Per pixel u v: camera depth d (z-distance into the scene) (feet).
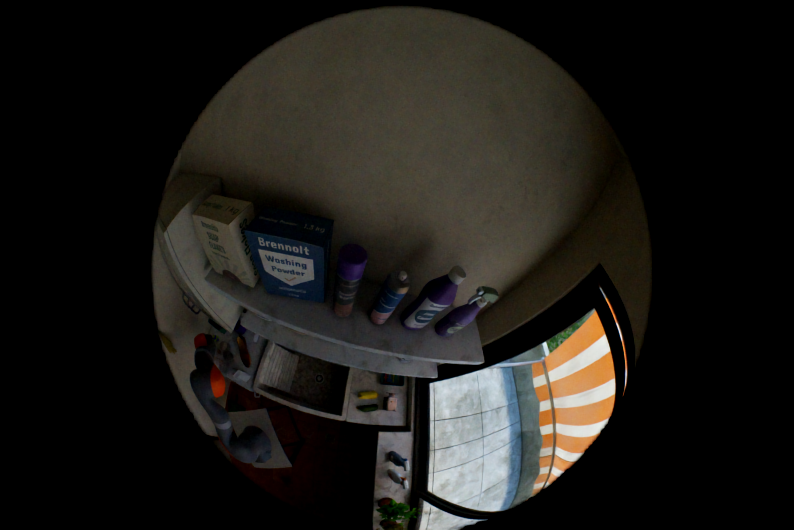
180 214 0.421
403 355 1.516
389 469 1.982
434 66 0.518
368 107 0.744
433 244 1.525
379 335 1.535
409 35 0.330
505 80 0.479
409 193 1.185
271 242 0.865
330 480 2.409
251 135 0.715
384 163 1.026
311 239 0.967
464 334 1.993
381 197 1.218
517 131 0.734
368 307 1.688
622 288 0.506
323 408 3.103
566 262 1.261
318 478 2.278
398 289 1.183
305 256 1.011
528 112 0.600
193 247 0.738
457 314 1.553
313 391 3.325
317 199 1.225
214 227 0.672
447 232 1.418
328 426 4.008
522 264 1.625
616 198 0.538
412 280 1.916
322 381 3.610
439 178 1.083
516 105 0.596
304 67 0.433
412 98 0.699
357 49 0.409
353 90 0.649
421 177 1.089
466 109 0.711
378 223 1.391
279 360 3.116
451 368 2.853
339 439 3.821
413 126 0.835
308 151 0.930
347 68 0.520
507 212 1.210
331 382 3.705
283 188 1.126
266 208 0.938
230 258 0.908
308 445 3.165
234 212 0.767
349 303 1.326
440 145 0.913
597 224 0.868
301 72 0.460
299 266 1.075
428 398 3.281
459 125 0.798
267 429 1.684
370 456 3.726
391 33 0.314
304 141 0.870
